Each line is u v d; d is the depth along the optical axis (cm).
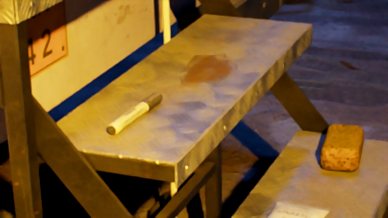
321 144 178.4
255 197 158.9
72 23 178.7
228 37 169.7
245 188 257.4
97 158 125.9
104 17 190.6
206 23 177.8
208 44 166.2
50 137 126.2
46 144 126.8
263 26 175.5
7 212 246.8
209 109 138.3
